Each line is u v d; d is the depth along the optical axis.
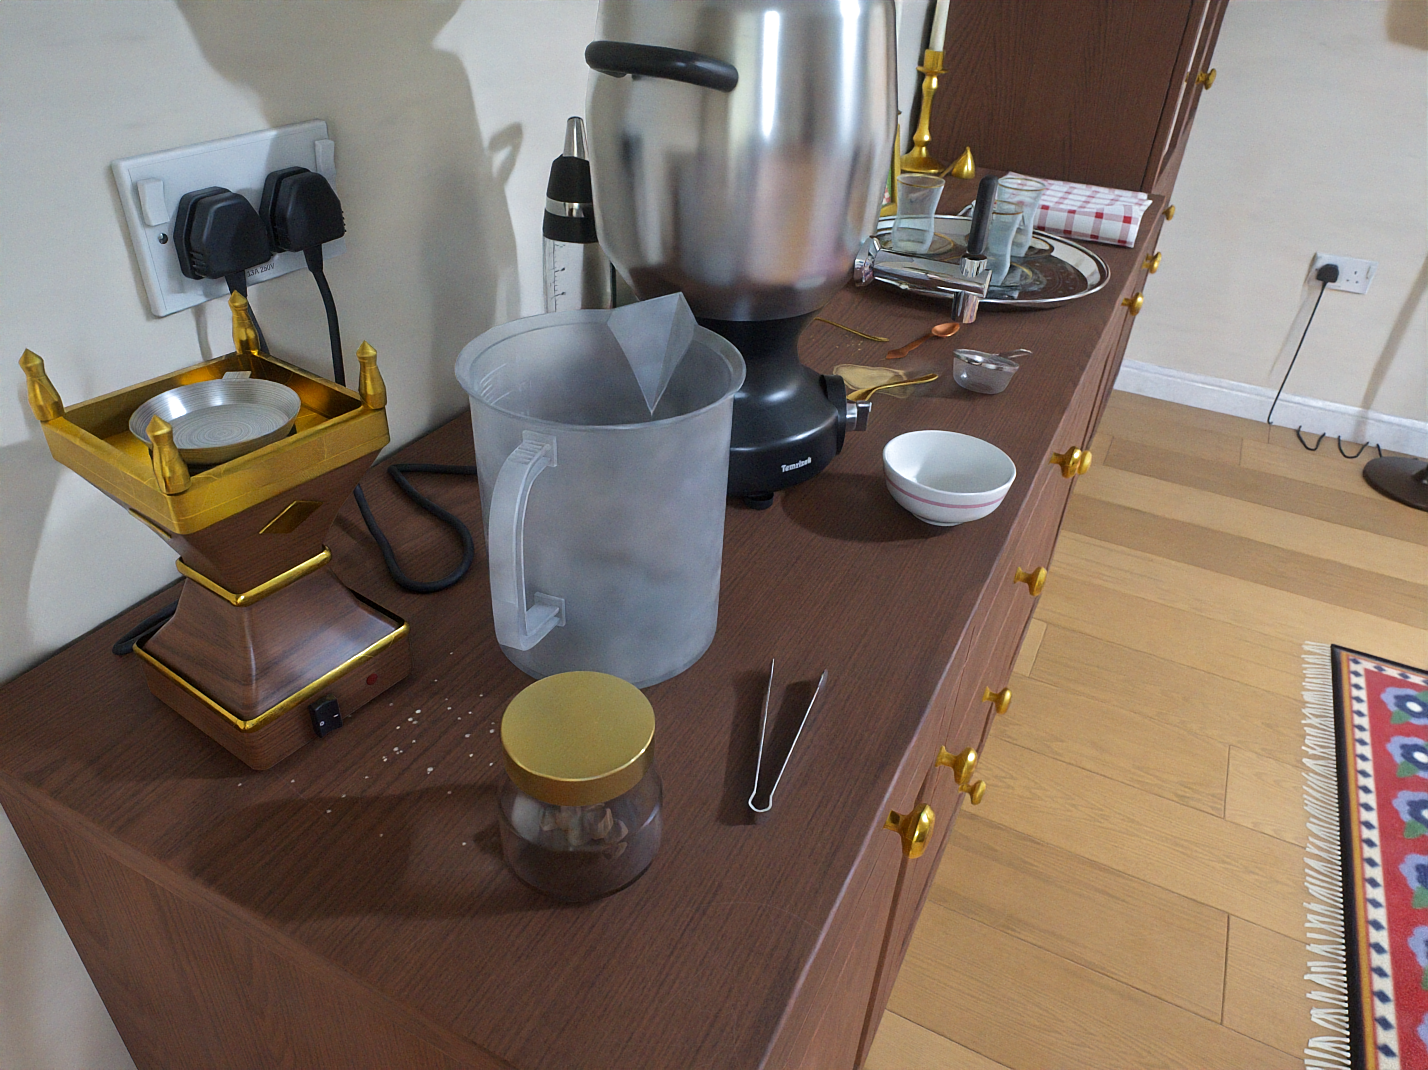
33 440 0.526
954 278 0.632
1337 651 1.970
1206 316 2.818
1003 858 1.512
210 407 0.475
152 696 0.529
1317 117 2.483
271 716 0.474
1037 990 1.331
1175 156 2.128
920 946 1.378
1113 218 1.306
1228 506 2.448
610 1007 0.395
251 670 0.476
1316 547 2.307
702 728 0.528
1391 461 2.645
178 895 0.453
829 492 0.743
